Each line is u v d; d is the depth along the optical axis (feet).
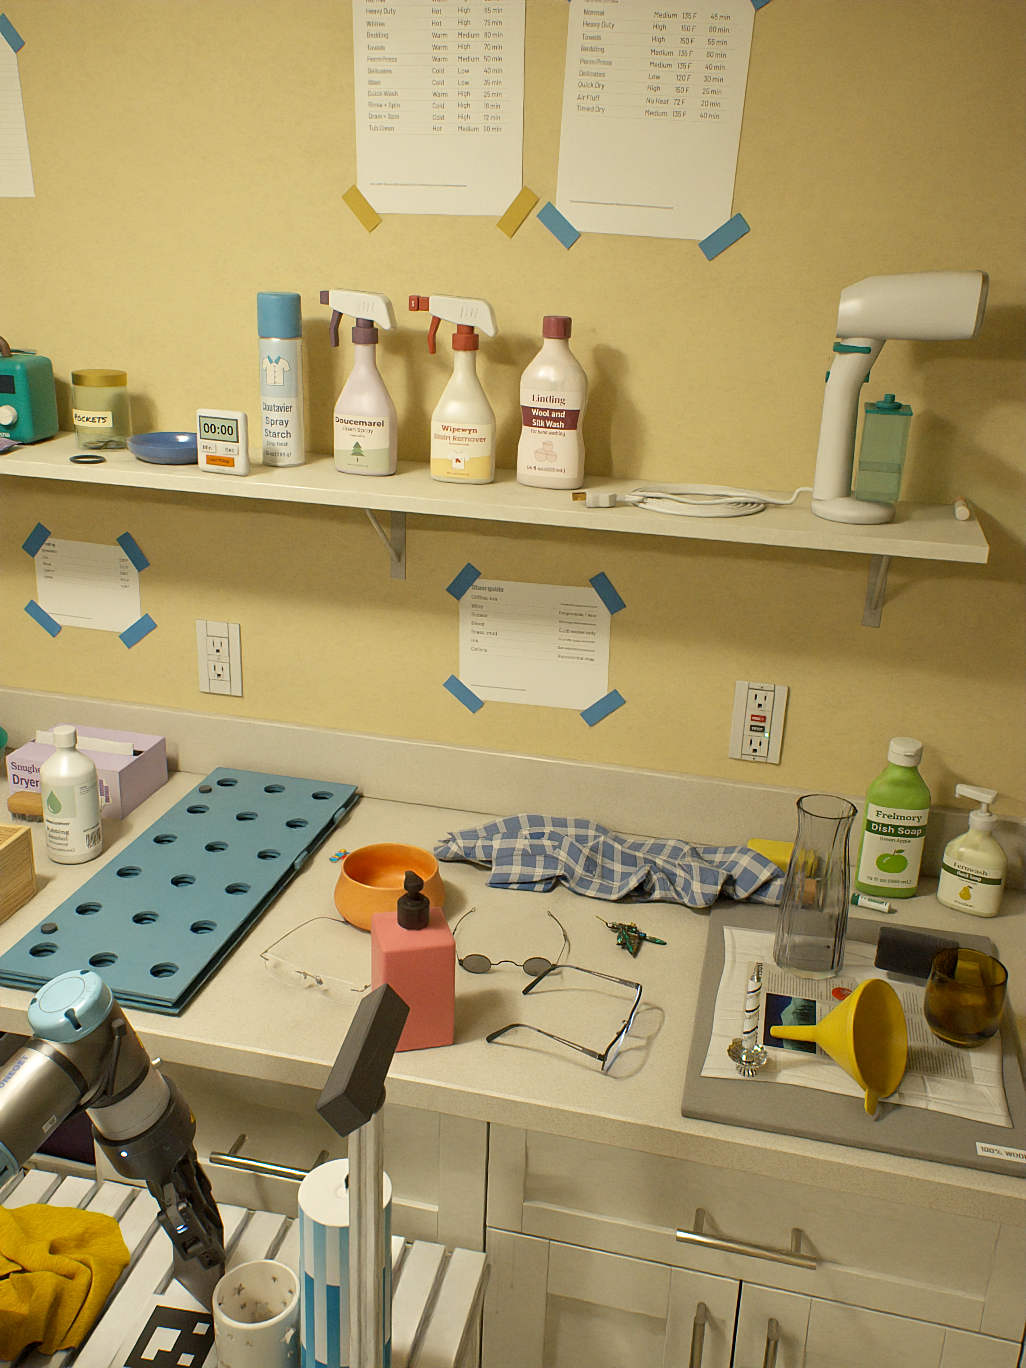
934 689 5.579
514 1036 4.582
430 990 4.414
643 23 4.980
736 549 5.576
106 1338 3.809
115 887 5.299
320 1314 3.462
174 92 5.491
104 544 6.292
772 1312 4.417
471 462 5.301
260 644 6.280
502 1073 4.387
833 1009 4.363
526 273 5.396
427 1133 4.513
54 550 6.367
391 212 5.437
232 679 6.362
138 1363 3.731
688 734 5.914
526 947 5.131
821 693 5.702
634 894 5.507
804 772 5.844
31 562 6.427
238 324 5.764
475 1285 4.031
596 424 5.537
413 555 5.937
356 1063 2.772
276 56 5.344
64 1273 3.950
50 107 5.638
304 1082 4.460
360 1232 3.046
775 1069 4.391
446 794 6.246
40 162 5.730
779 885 5.382
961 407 5.174
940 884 5.563
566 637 5.889
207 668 6.375
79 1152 5.716
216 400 5.909
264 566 6.134
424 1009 4.434
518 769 6.109
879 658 5.589
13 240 5.882
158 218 5.689
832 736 5.756
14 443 5.622
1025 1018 4.812
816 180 5.024
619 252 5.281
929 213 4.971
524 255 5.373
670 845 5.679
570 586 5.803
